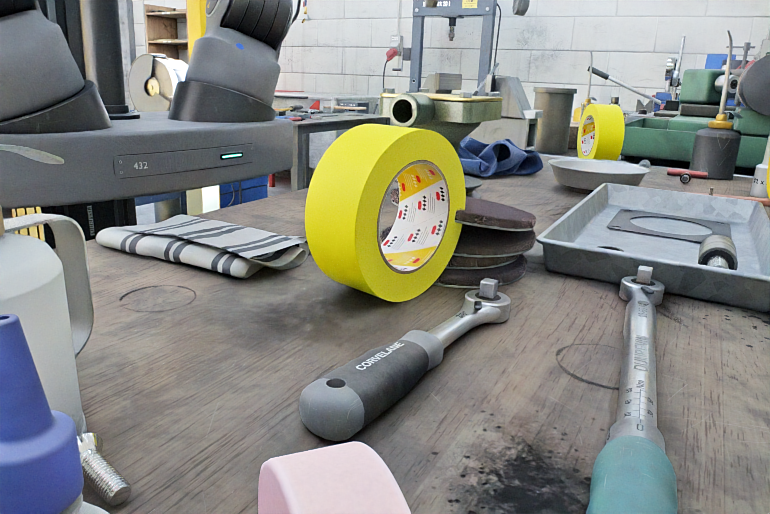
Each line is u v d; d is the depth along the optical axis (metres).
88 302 0.288
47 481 0.120
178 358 0.323
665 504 0.183
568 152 1.392
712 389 0.311
